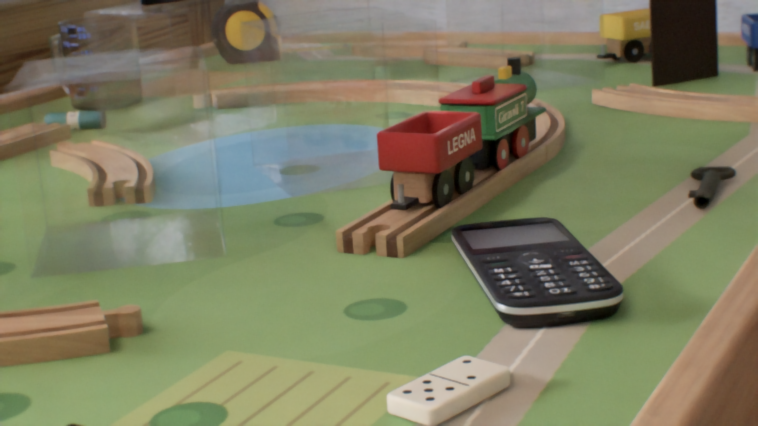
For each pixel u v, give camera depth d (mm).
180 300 612
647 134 902
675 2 1073
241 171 870
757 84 1061
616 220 698
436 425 456
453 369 487
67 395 507
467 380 475
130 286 638
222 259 673
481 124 762
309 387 499
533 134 839
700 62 1097
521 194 764
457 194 735
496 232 648
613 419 454
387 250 658
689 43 1088
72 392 509
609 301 545
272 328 566
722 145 855
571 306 541
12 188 864
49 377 527
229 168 881
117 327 566
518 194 764
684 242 651
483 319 561
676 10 1075
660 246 647
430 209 703
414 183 698
